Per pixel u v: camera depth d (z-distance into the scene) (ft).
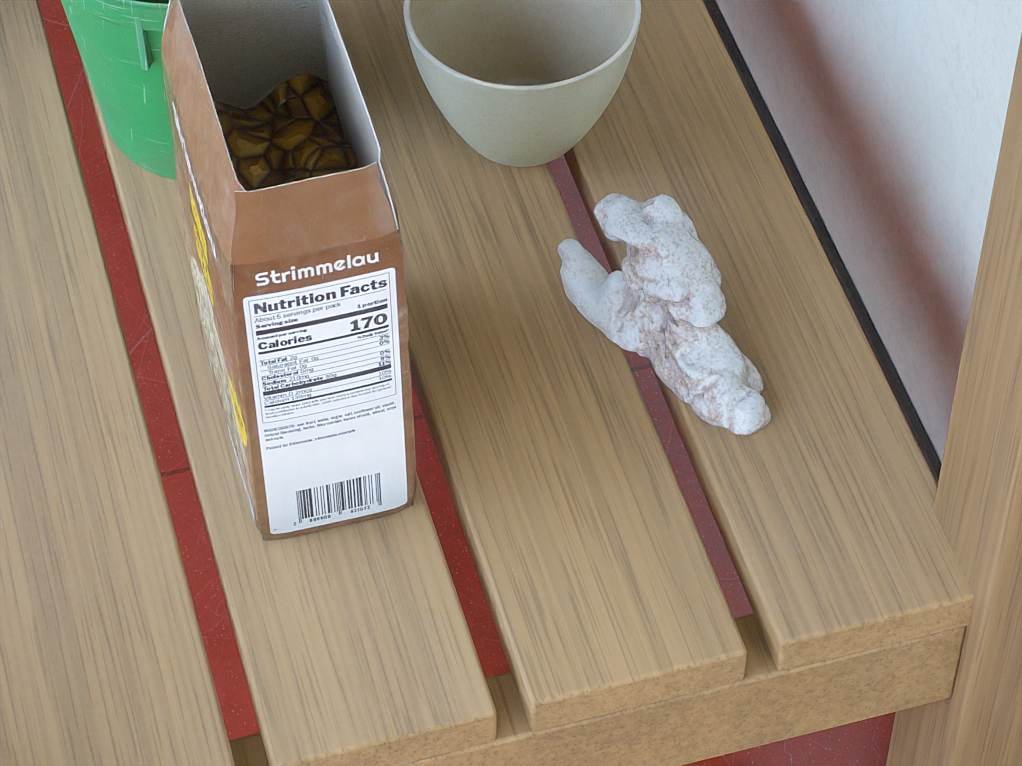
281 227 3.088
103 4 3.601
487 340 3.718
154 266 3.808
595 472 3.573
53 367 3.693
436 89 3.782
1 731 3.326
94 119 5.018
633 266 3.571
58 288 3.784
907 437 3.606
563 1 3.955
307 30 3.412
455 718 3.333
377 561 3.484
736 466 3.578
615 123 3.981
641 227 3.542
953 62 3.810
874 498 3.543
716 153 3.941
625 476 3.568
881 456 3.586
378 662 3.386
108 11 3.608
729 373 3.599
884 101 4.127
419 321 3.741
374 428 3.382
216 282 3.254
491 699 3.354
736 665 3.408
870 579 3.461
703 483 3.616
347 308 3.202
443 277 3.792
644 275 3.553
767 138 3.960
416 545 3.500
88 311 3.756
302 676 3.374
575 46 3.972
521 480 3.565
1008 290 3.098
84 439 3.614
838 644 3.438
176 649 3.400
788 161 4.640
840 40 4.267
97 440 3.612
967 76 3.769
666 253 3.520
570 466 3.579
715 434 3.612
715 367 3.599
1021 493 3.236
